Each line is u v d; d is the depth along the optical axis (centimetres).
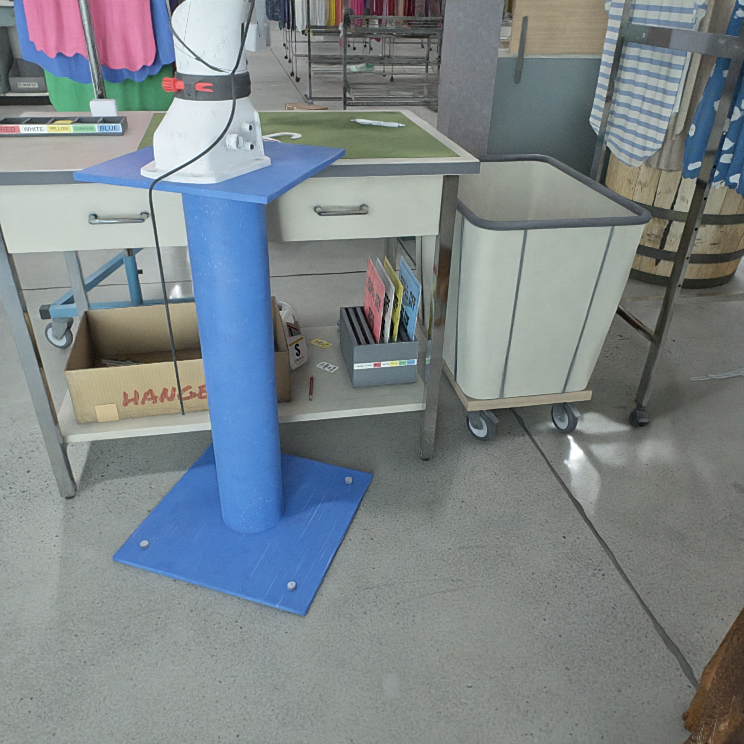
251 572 139.4
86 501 158.7
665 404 202.4
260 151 110.6
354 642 126.9
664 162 198.4
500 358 165.0
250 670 121.2
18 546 145.7
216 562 141.5
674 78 173.2
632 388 209.9
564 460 177.2
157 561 141.3
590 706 116.9
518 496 164.3
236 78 102.3
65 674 119.6
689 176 169.6
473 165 131.9
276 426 140.2
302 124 158.6
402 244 318.9
